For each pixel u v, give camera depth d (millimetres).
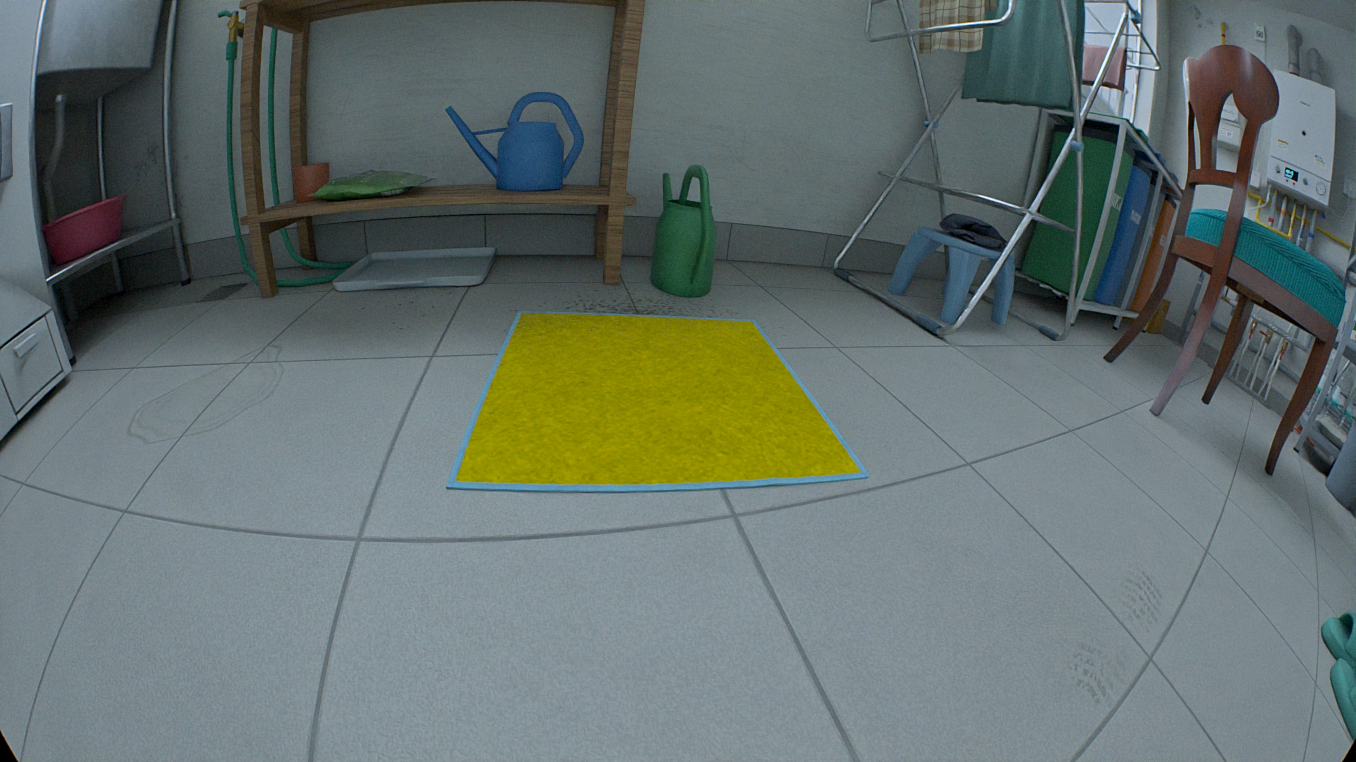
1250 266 387
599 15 748
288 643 167
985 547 313
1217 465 428
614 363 541
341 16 570
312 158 702
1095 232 1037
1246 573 202
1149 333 1505
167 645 115
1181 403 688
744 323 713
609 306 721
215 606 160
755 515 342
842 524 338
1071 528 327
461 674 192
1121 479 401
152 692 81
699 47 835
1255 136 273
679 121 913
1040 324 1070
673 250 770
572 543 296
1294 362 713
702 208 706
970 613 253
